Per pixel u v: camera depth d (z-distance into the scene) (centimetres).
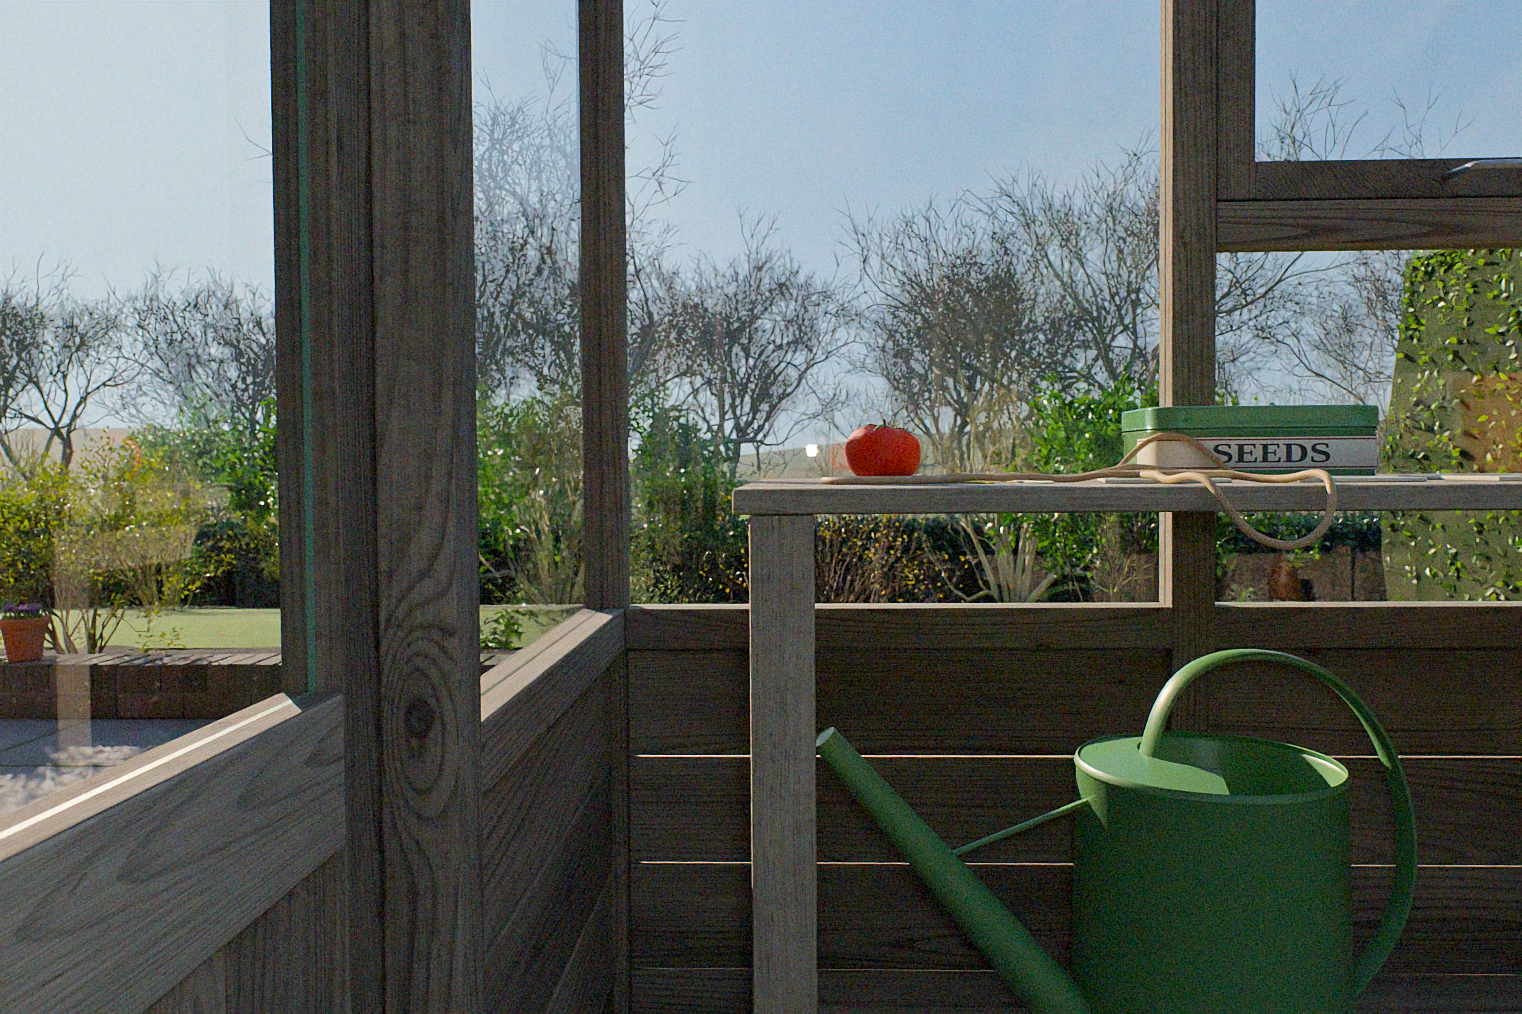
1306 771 97.8
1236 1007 84.4
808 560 70.4
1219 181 119.4
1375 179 118.8
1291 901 84.5
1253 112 119.1
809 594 70.5
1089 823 92.6
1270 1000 84.3
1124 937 88.7
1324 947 85.6
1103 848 90.7
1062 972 92.2
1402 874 97.1
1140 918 87.7
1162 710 93.1
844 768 89.2
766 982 71.2
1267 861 84.2
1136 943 87.9
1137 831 87.9
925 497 69.9
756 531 70.5
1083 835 93.7
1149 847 87.2
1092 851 92.1
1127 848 88.6
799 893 71.0
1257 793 101.9
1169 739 104.7
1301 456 94.6
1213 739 103.9
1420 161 118.6
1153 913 86.9
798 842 70.9
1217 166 119.4
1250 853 84.3
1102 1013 90.7
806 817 70.9
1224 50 119.0
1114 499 69.5
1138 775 89.6
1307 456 94.6
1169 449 95.5
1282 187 119.2
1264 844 84.2
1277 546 66.8
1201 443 94.9
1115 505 69.5
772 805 70.9
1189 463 95.1
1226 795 84.5
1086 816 93.1
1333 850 86.3
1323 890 85.5
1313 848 85.1
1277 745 100.4
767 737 70.8
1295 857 84.5
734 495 70.3
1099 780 91.0
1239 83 119.0
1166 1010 86.3
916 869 90.6
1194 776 88.1
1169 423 95.3
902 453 87.9
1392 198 119.3
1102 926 90.7
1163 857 86.5
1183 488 69.4
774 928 71.1
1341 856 87.1
